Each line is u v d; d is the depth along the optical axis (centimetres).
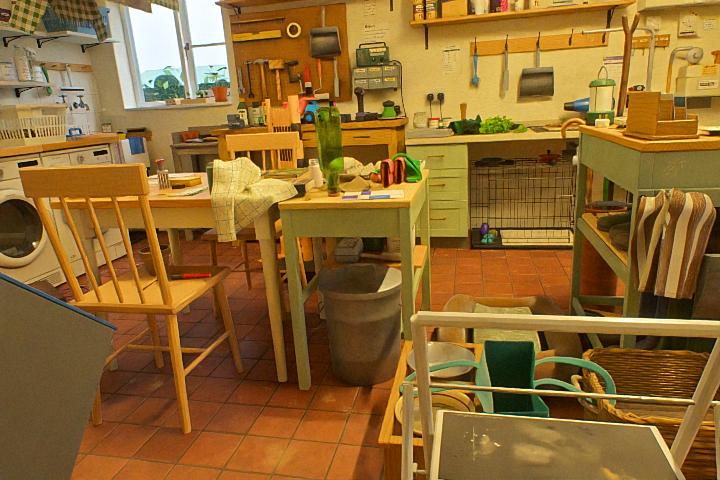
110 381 198.2
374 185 186.3
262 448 153.3
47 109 302.6
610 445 79.8
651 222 129.9
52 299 42.2
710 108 332.6
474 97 362.4
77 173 140.5
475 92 361.3
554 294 255.5
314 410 171.1
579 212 212.9
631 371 139.8
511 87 355.2
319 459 147.0
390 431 120.7
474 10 338.6
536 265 300.1
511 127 321.8
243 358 210.1
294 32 374.5
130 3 303.9
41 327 41.1
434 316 69.3
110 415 175.4
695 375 136.2
